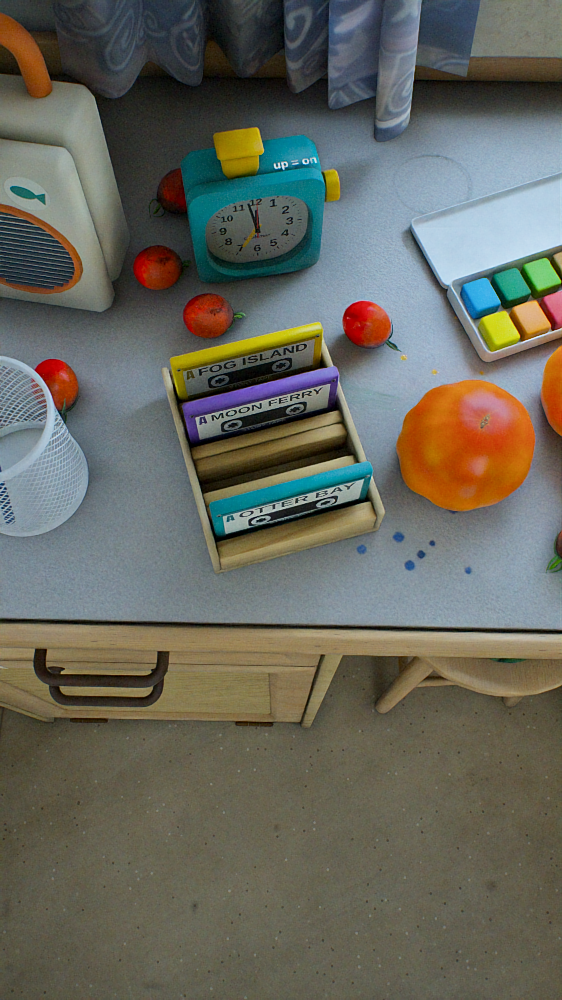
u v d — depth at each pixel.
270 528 0.506
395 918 1.166
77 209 0.492
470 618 0.515
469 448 0.497
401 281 0.608
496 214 0.628
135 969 1.144
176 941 1.156
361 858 1.195
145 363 0.583
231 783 1.233
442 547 0.532
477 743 1.254
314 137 0.659
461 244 0.618
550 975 1.140
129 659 0.690
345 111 0.669
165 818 1.215
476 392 0.512
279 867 1.191
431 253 0.615
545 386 0.539
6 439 0.558
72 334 0.592
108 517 0.540
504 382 0.577
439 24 0.591
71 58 0.603
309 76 0.614
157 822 1.213
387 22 0.509
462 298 0.597
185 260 0.598
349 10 0.538
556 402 0.528
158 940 1.157
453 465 0.500
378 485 0.548
